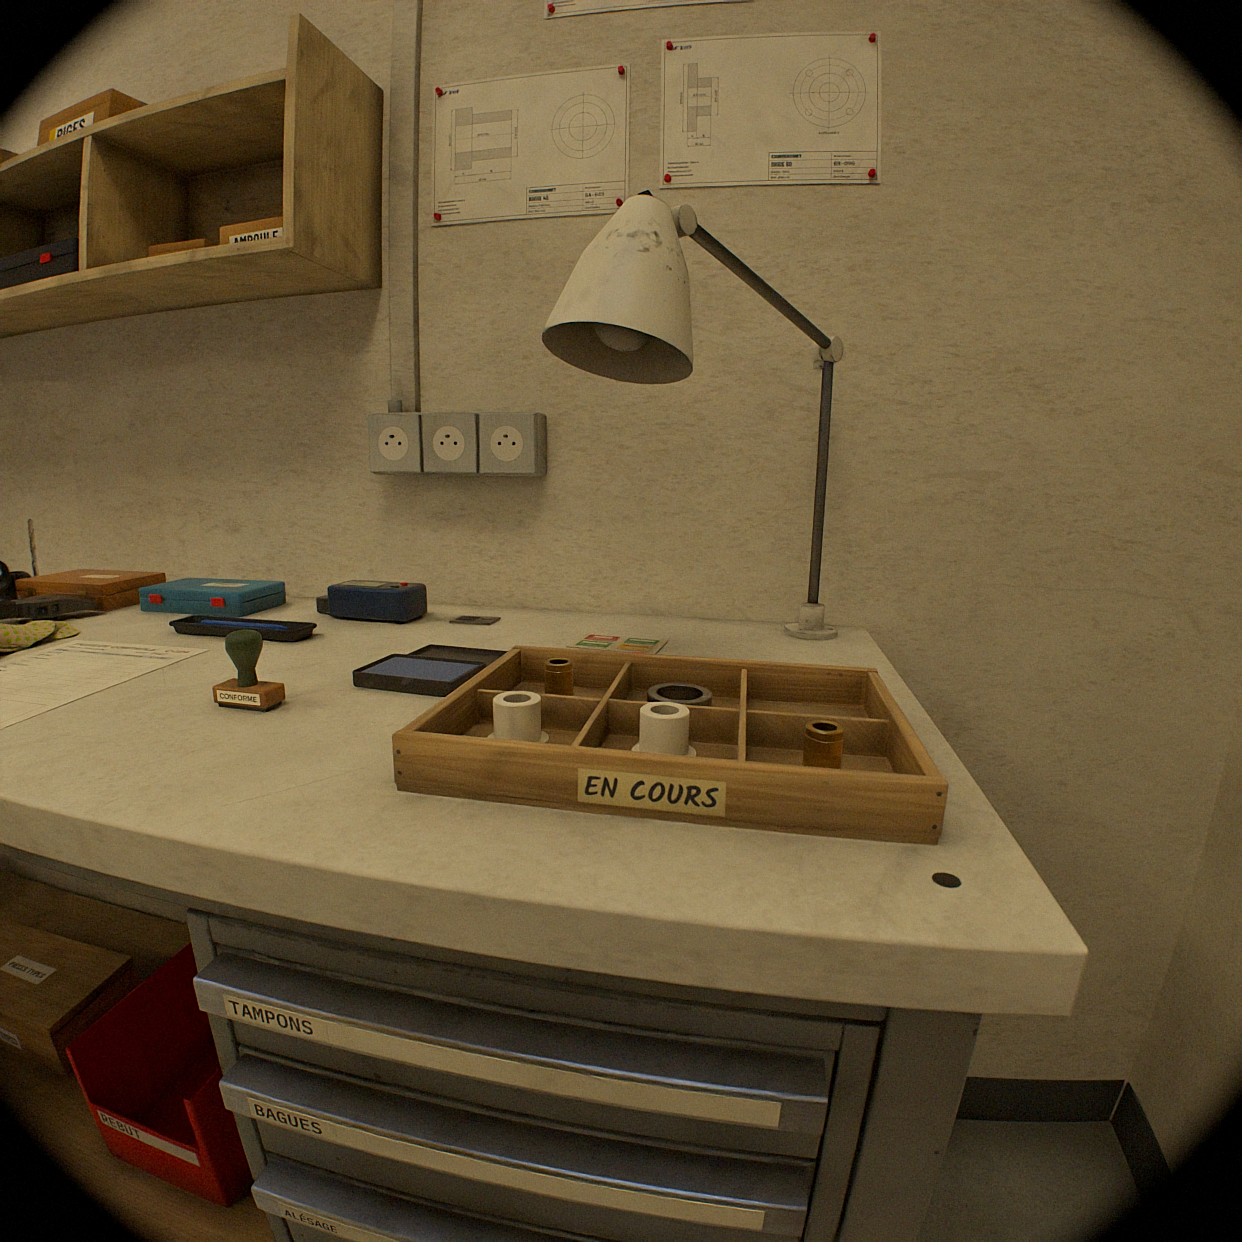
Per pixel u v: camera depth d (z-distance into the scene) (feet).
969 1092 3.531
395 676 2.102
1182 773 3.021
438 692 2.069
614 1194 1.216
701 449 3.173
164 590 3.174
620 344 1.985
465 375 3.316
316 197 2.712
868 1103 1.198
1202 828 3.046
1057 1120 3.468
